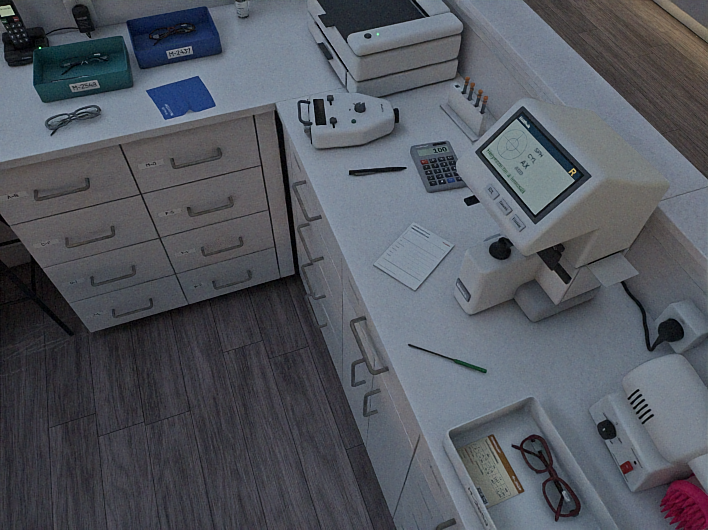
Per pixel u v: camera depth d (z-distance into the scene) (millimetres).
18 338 2046
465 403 974
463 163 880
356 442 1833
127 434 1840
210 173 1588
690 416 775
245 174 1638
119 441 1826
